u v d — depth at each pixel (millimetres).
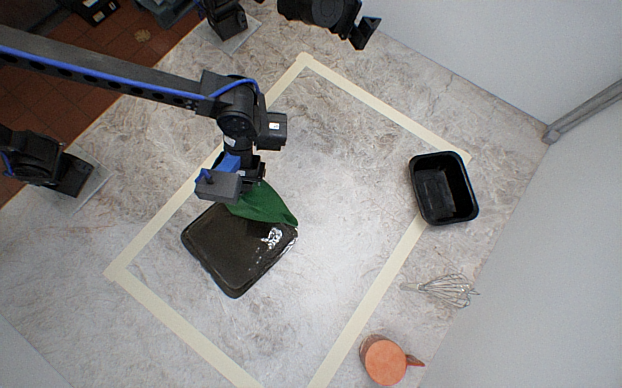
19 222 770
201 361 677
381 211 780
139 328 697
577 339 394
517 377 441
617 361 335
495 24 726
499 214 778
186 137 841
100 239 757
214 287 724
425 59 920
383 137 842
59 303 713
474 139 841
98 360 678
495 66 810
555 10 632
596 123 690
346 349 685
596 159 604
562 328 425
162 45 1980
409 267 739
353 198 790
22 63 358
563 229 558
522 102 846
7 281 727
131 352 682
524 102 842
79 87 1884
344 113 865
